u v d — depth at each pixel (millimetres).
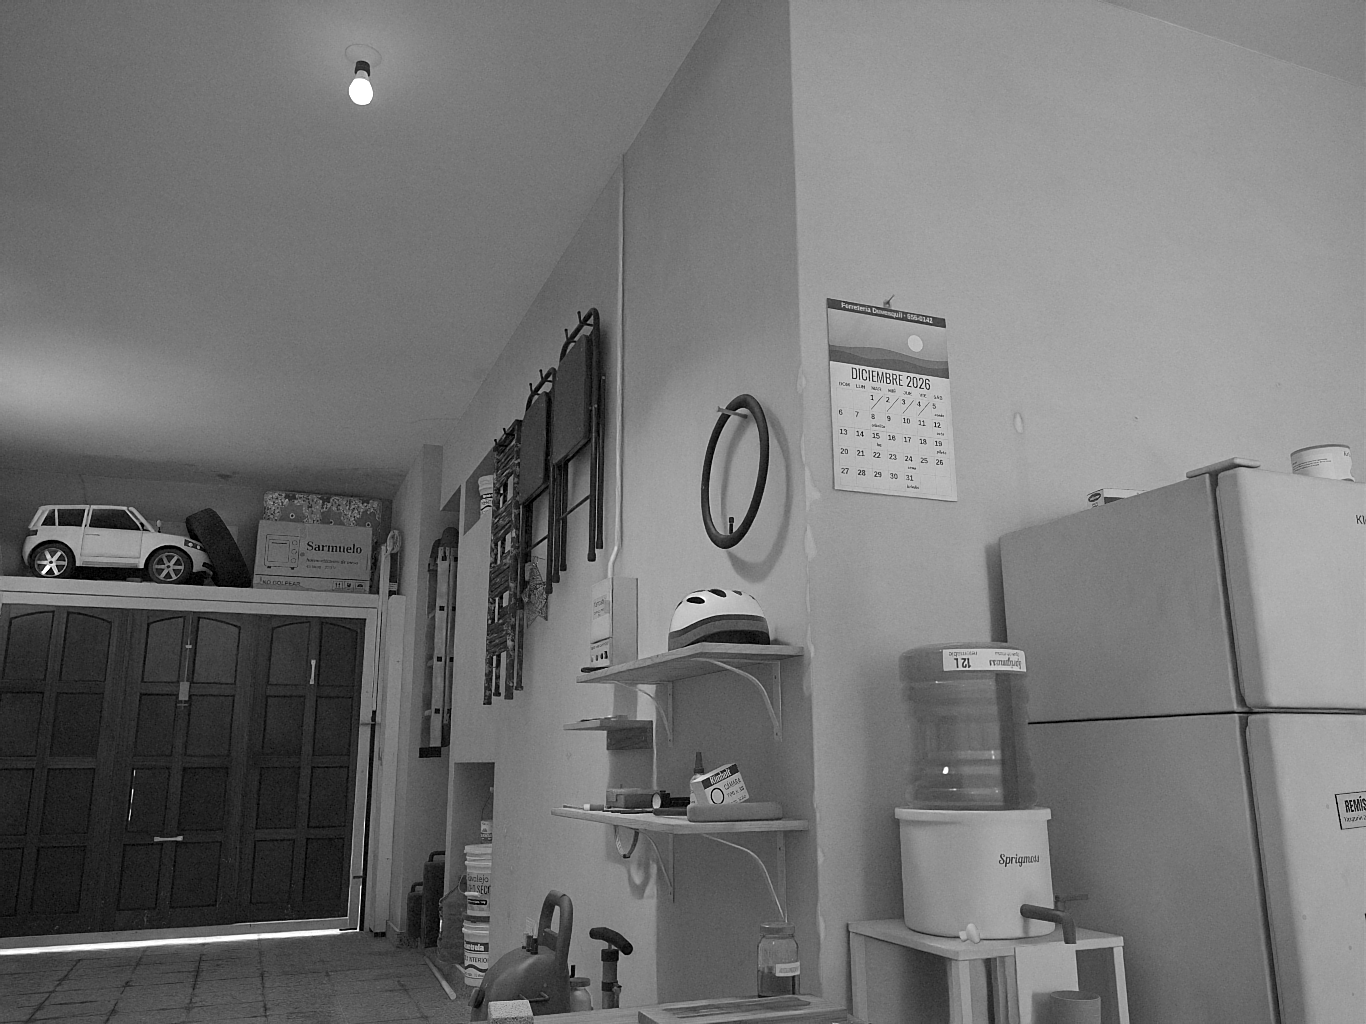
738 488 2441
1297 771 1597
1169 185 2747
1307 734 1621
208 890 6330
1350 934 1568
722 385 2576
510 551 4223
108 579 7053
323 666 6840
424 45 2953
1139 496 1881
